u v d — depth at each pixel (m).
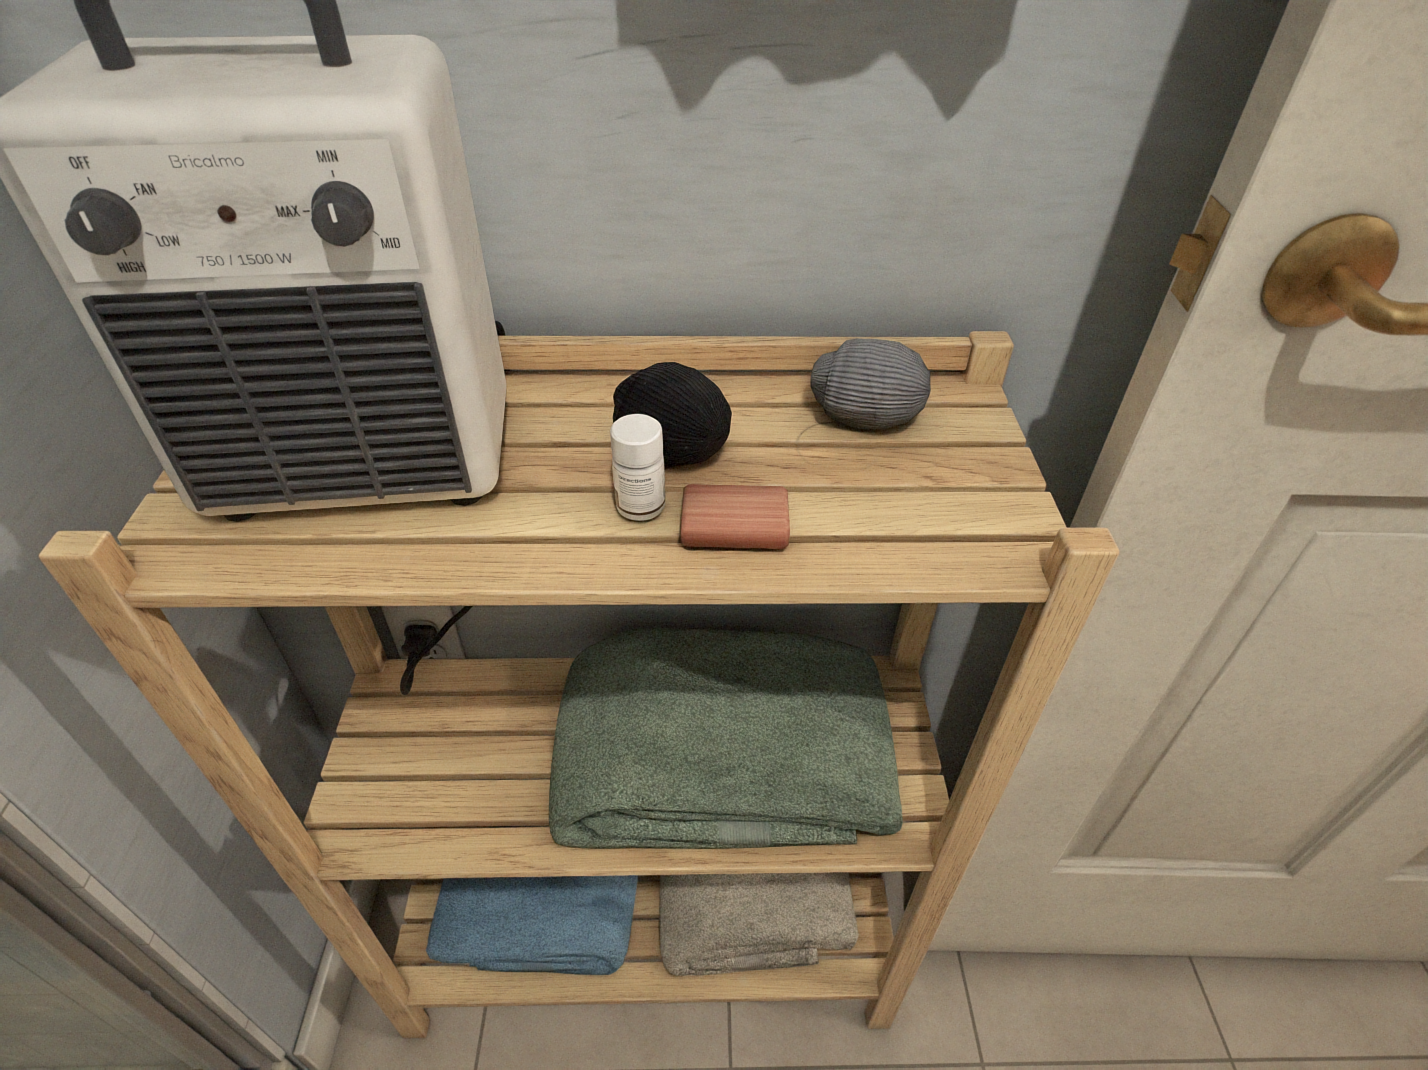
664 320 0.664
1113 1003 1.086
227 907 0.822
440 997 0.977
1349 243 0.442
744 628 0.923
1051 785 0.830
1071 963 1.120
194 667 0.562
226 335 0.437
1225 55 0.543
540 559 0.519
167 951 0.730
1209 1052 1.048
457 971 0.997
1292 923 1.045
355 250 0.417
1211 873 0.960
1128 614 0.656
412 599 0.500
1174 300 0.498
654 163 0.581
